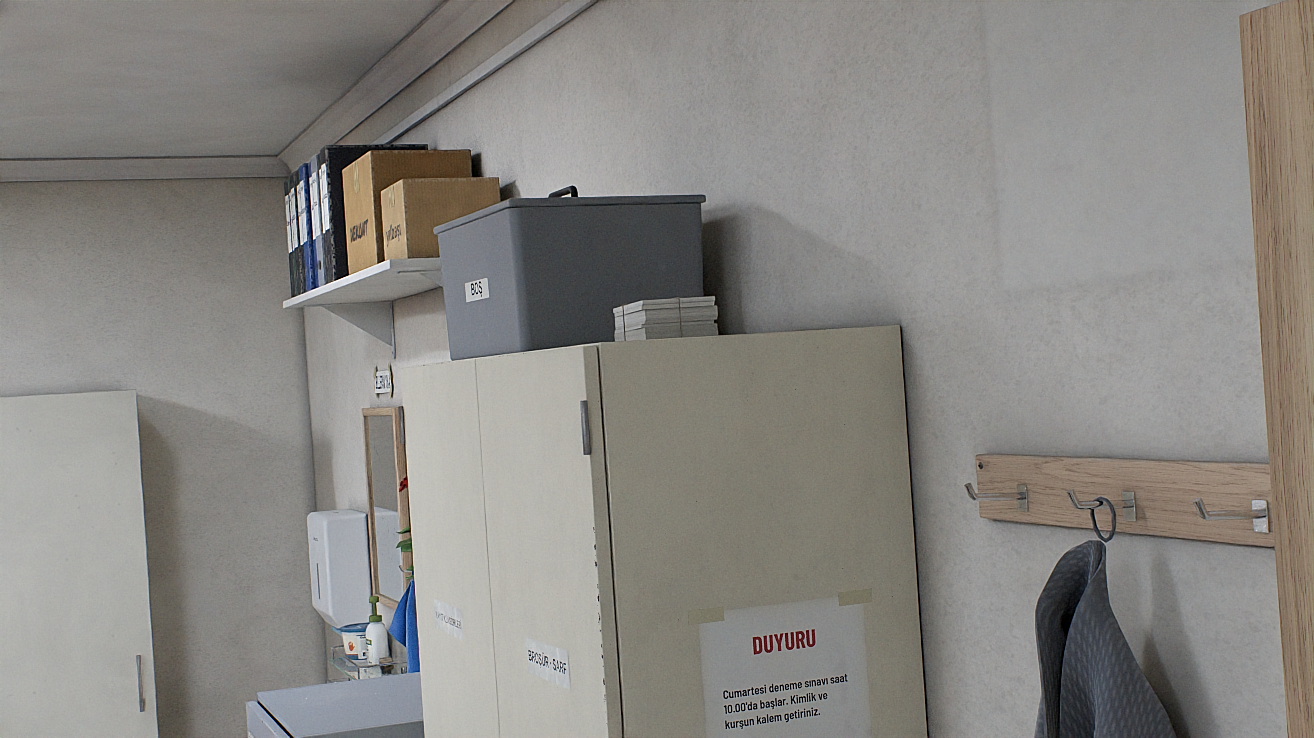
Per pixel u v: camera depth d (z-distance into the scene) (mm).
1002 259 1825
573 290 2351
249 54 4041
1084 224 1686
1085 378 1700
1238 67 1469
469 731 2446
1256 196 1149
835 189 2169
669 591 1911
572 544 1958
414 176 3619
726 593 1937
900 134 2009
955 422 1933
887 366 2021
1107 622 1572
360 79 4444
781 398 1969
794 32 2250
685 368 1926
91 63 4024
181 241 5669
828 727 1978
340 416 5309
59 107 4574
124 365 5591
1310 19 1093
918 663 2025
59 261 5527
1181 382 1563
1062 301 1728
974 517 1908
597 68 2960
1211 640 1546
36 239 5503
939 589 1988
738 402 1949
